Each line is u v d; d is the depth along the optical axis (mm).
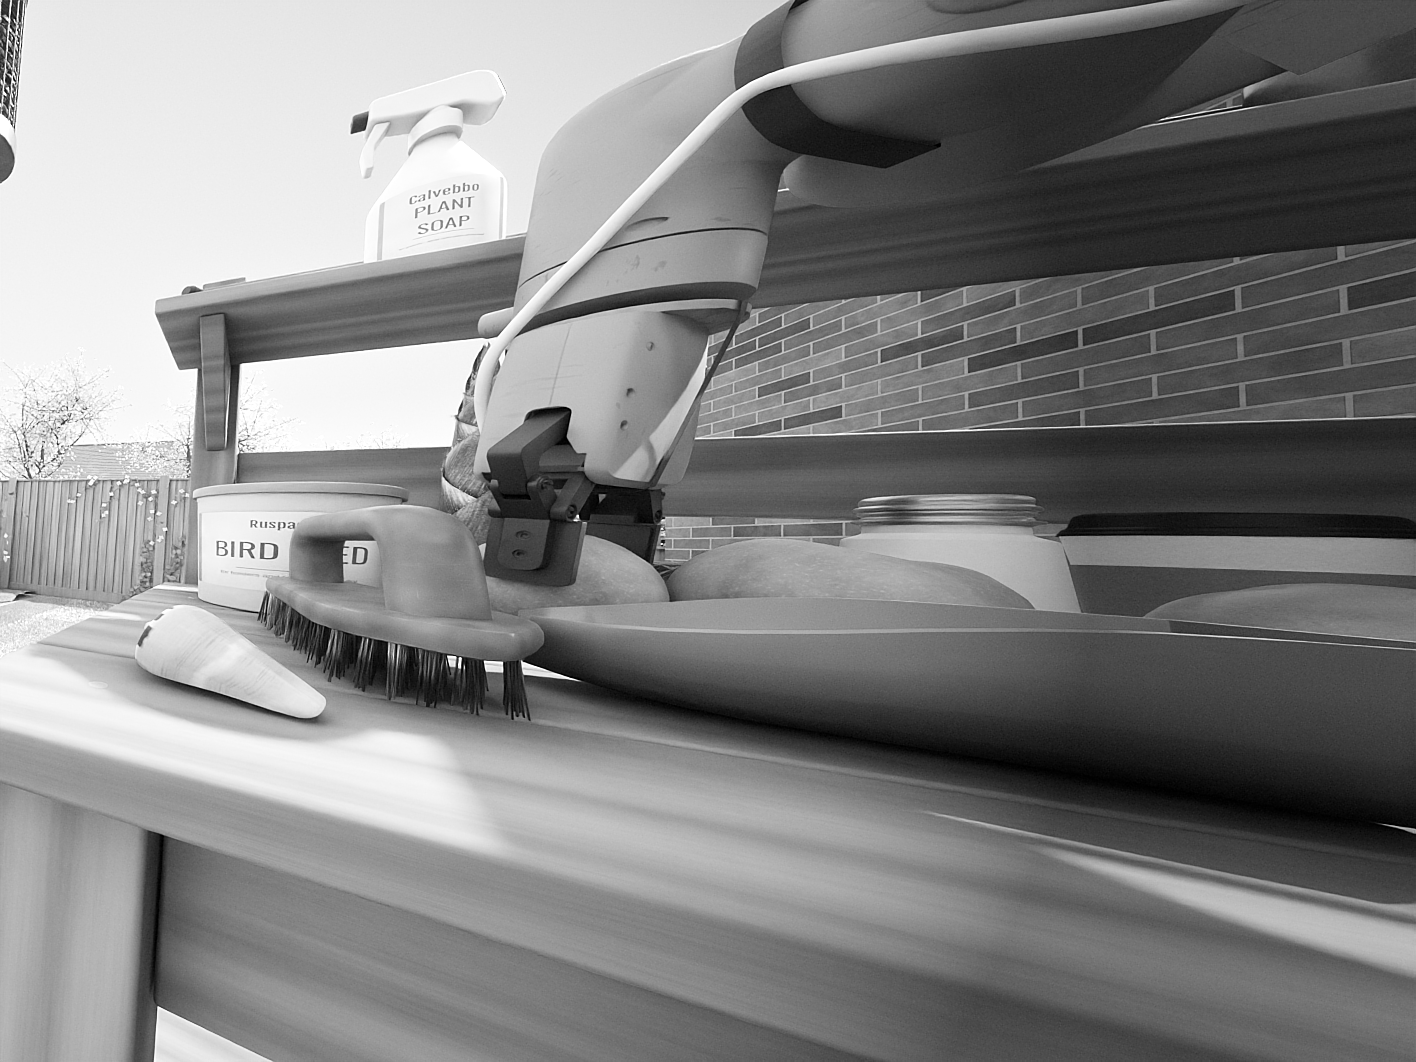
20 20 391
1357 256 949
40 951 123
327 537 223
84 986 117
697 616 170
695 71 190
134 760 99
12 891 128
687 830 81
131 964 113
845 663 111
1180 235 248
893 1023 57
